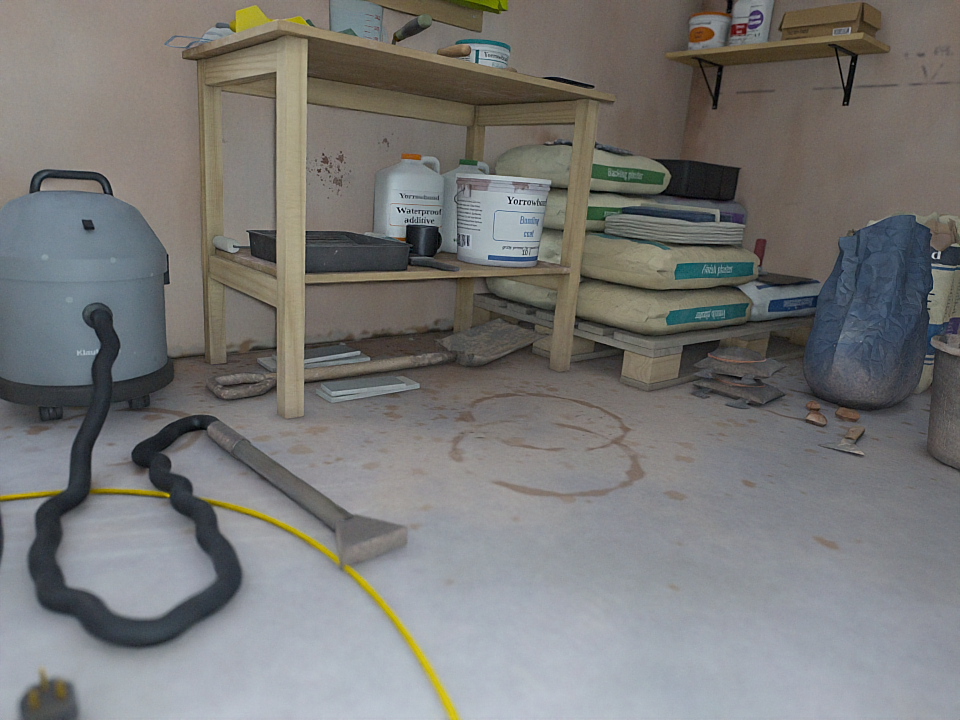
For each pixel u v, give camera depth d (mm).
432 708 692
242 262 1609
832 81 2532
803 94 2620
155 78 1636
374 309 2212
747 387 1861
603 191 2361
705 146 2969
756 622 877
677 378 1969
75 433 1302
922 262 1783
